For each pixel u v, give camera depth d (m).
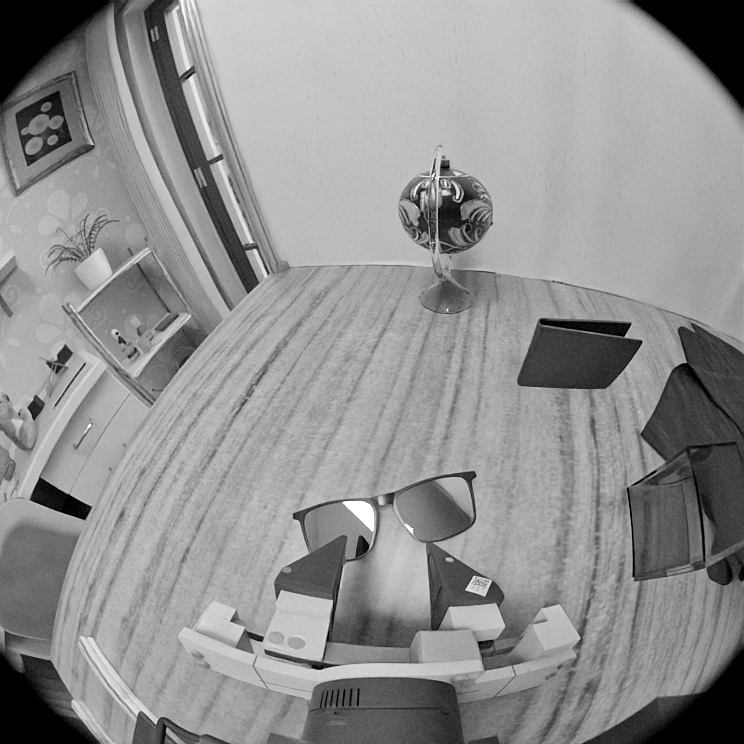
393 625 0.127
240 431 0.249
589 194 0.213
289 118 0.254
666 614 0.061
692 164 0.086
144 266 0.944
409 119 0.227
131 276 0.894
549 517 0.151
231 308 1.277
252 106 0.241
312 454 0.221
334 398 0.257
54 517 0.298
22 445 0.308
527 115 0.173
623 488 0.144
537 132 0.185
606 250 0.254
